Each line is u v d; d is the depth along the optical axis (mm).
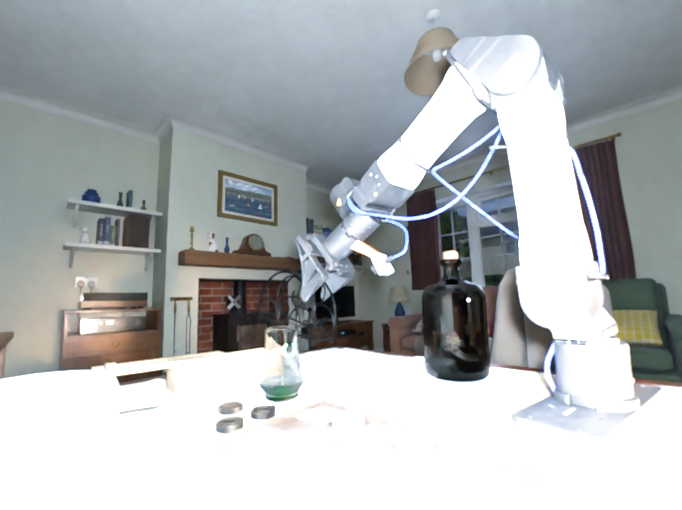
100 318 2211
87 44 1818
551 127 320
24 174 2208
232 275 2900
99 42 1811
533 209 330
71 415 240
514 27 1810
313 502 185
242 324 2827
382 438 270
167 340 2440
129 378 2218
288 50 1959
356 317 4652
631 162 2593
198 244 2704
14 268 2120
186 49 1911
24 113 2236
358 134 3031
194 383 459
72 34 1738
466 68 378
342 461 233
